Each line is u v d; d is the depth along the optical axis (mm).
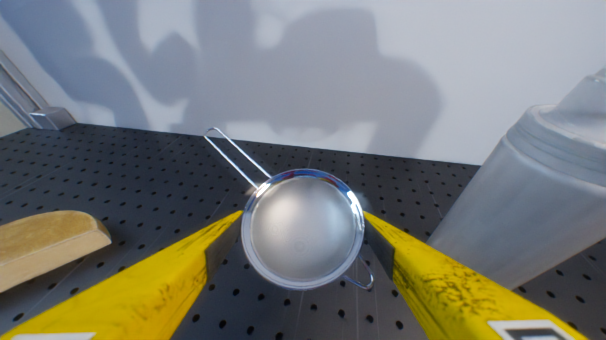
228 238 106
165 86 353
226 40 289
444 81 277
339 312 185
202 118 383
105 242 218
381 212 265
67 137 398
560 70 248
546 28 227
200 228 241
